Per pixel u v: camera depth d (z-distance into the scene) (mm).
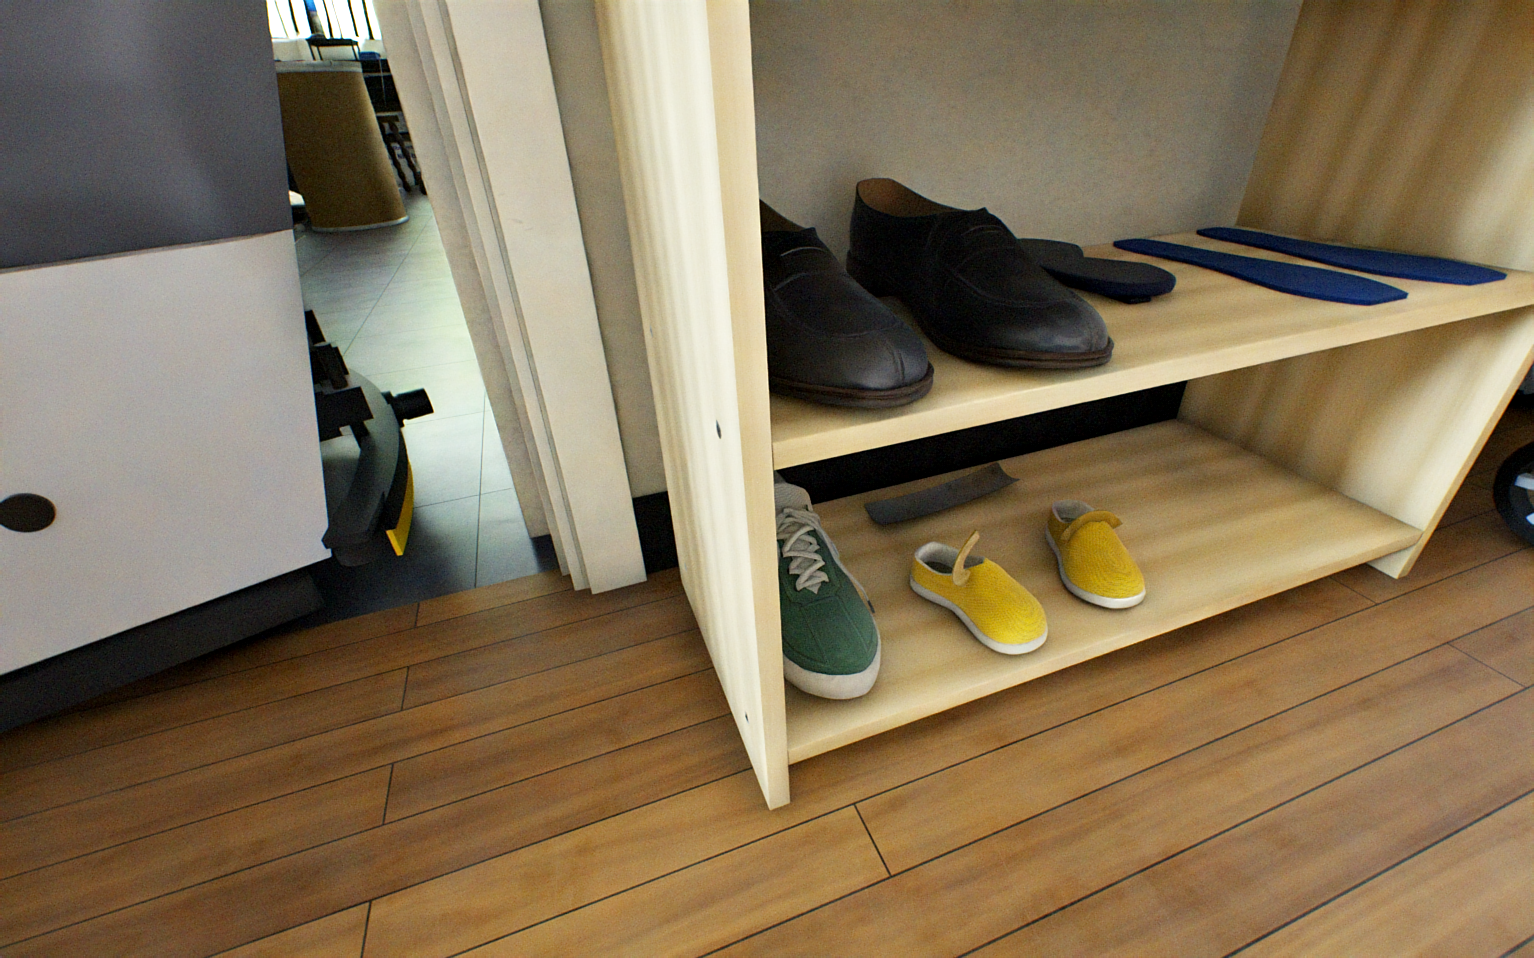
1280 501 689
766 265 404
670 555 725
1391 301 478
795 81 541
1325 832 449
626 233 553
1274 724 525
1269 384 743
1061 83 622
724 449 361
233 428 541
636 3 330
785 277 397
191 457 532
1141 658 590
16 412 463
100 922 435
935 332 438
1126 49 628
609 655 623
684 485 536
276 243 527
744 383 307
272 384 546
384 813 493
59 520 498
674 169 330
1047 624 549
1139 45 630
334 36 4627
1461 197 558
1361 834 447
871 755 517
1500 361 557
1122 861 438
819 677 470
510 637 651
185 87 480
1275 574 590
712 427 379
